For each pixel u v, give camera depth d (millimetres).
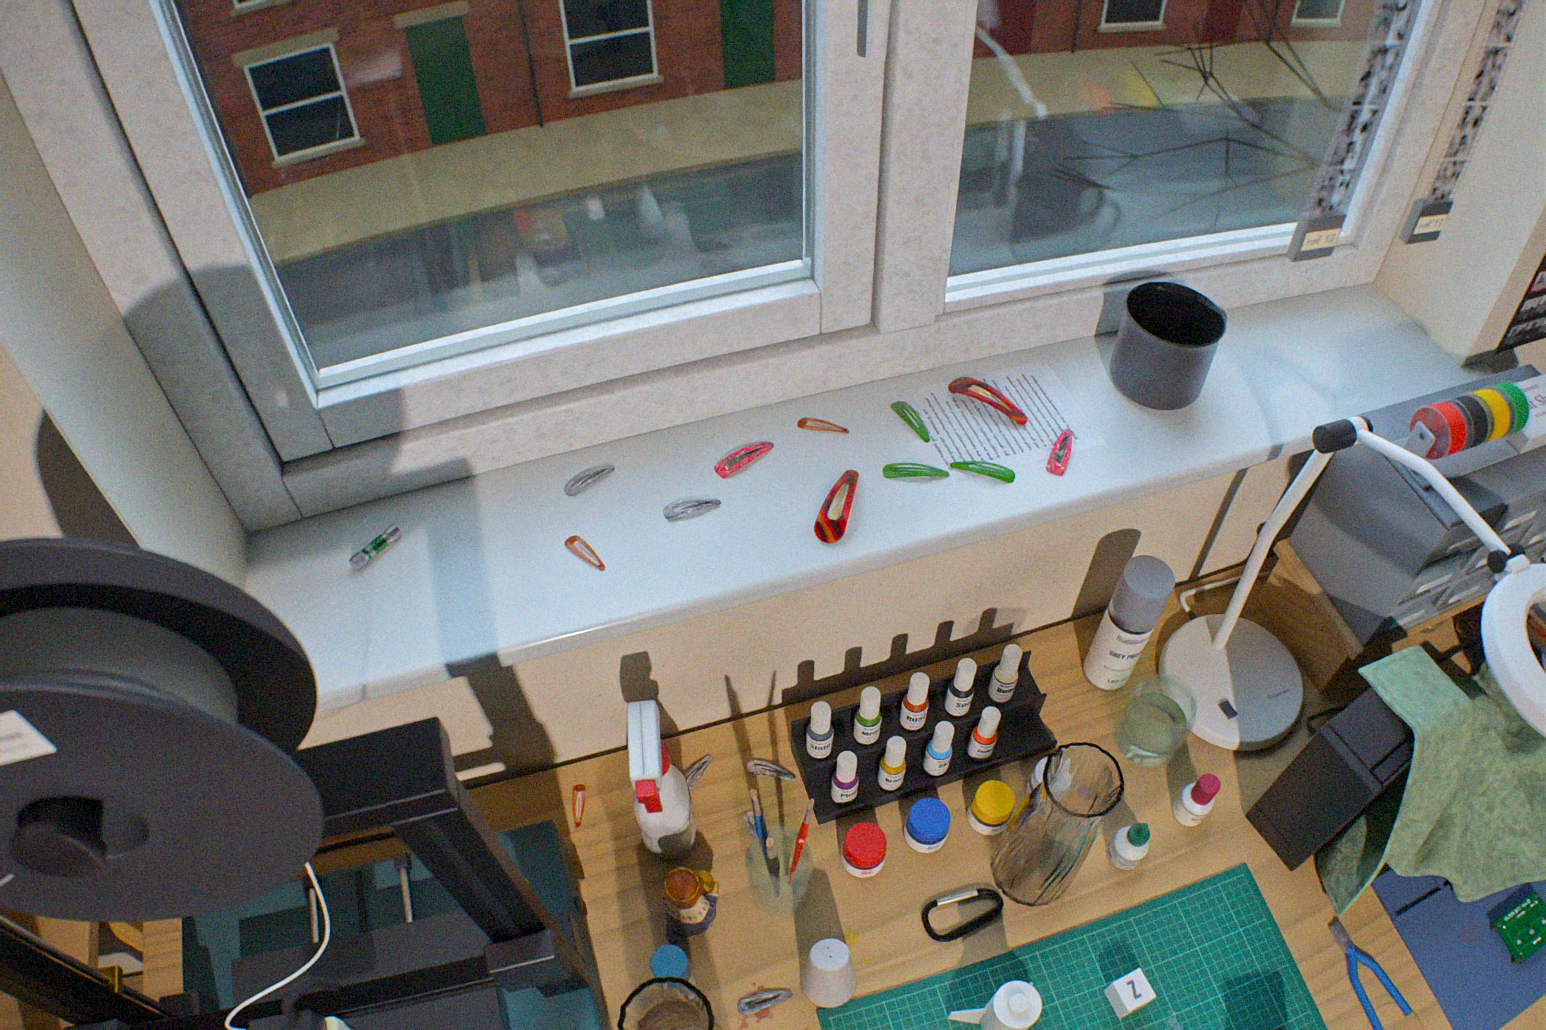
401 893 816
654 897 890
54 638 312
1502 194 841
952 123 751
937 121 746
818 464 882
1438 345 989
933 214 816
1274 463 984
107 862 348
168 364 690
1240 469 971
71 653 311
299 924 794
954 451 889
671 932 850
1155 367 877
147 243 613
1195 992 804
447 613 786
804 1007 820
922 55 697
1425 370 961
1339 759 758
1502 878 836
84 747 292
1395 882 852
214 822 349
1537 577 611
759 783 965
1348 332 1002
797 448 896
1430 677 790
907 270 856
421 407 824
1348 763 750
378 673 750
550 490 870
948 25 682
